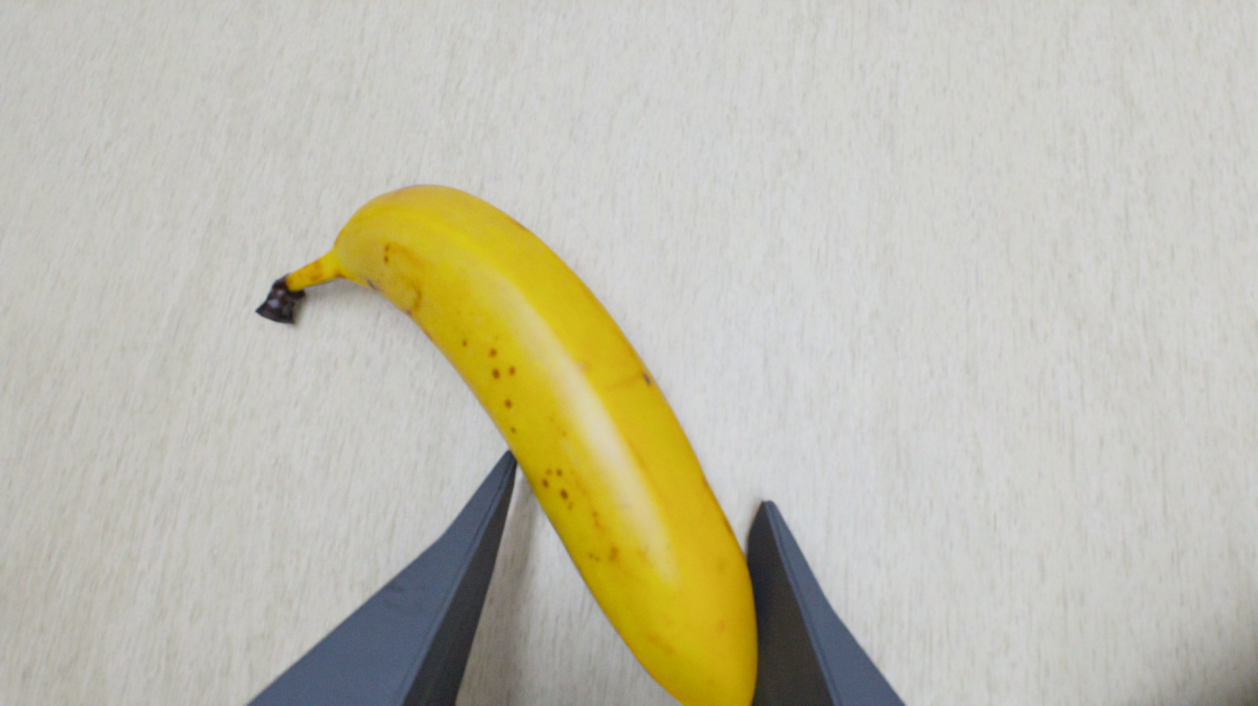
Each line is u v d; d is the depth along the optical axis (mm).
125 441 147
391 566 134
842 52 153
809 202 144
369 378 145
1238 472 122
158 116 168
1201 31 145
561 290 111
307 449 142
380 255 117
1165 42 145
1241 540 119
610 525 97
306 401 145
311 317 150
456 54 163
